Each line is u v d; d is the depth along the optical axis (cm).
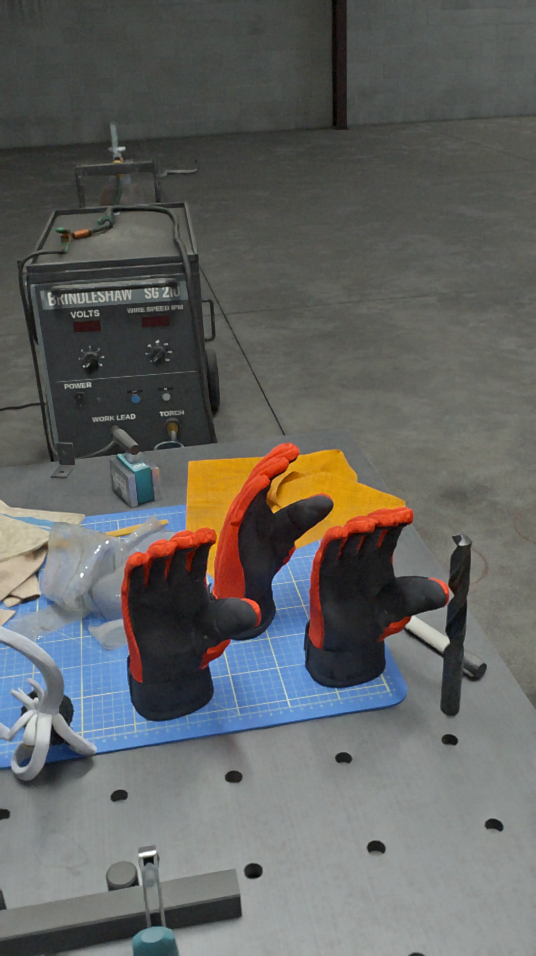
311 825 75.1
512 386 384.5
